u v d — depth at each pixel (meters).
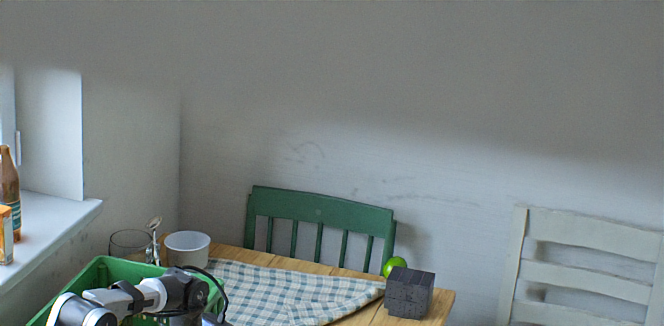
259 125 3.049
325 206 2.994
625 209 2.791
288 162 3.059
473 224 2.945
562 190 2.831
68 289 2.418
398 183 2.975
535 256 2.918
